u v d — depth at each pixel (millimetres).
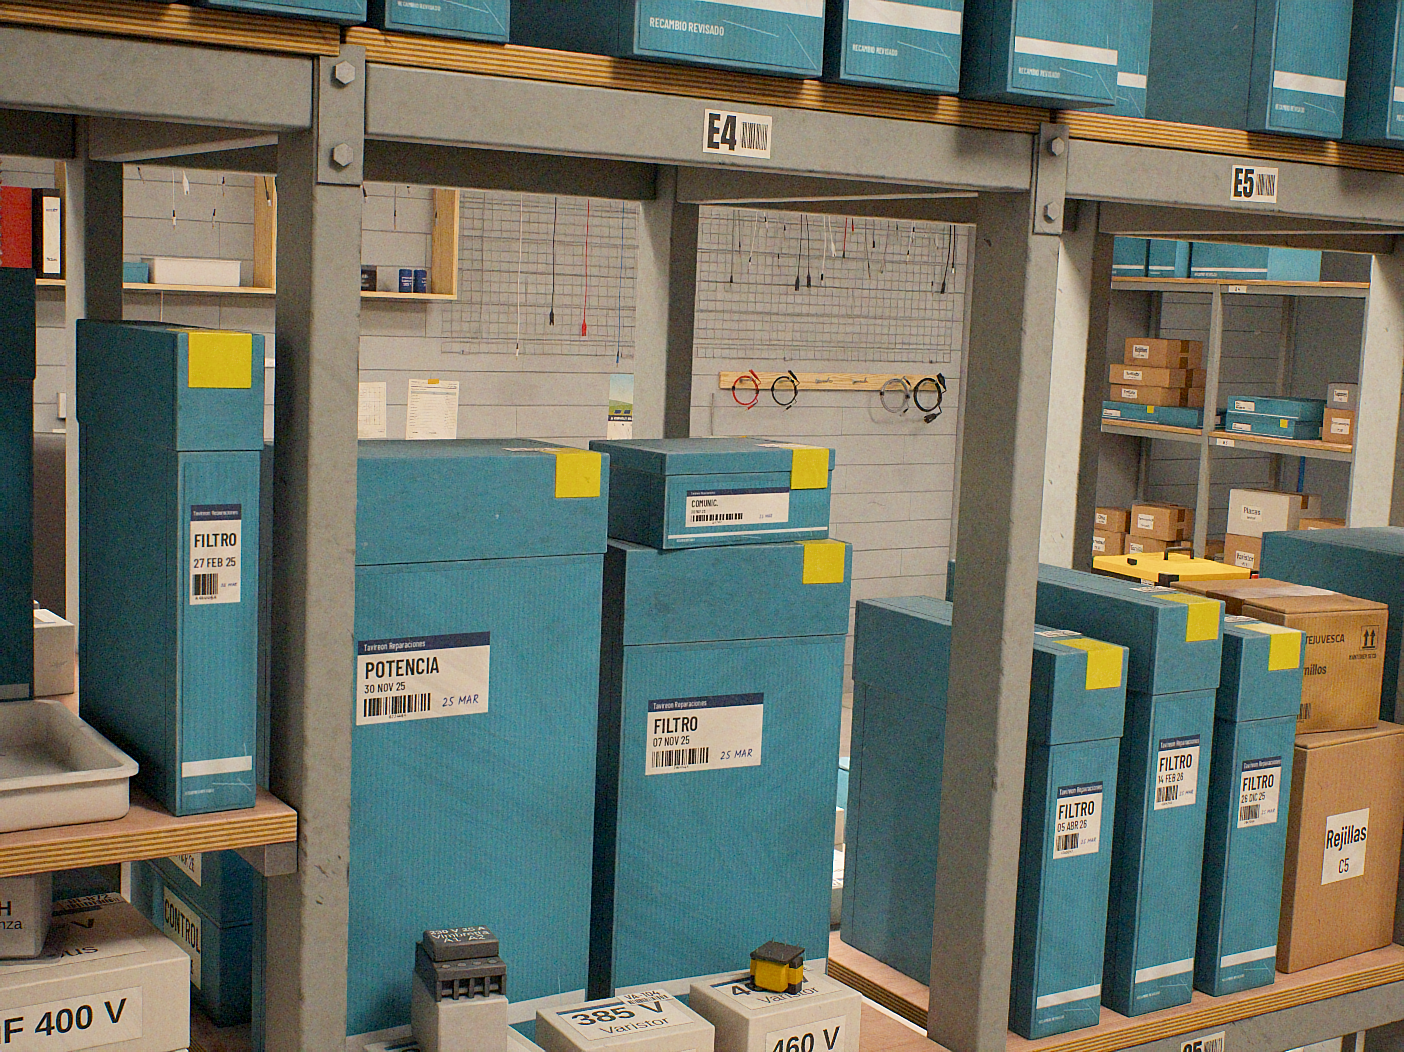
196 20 984
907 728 1550
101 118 1396
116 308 1457
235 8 985
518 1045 1235
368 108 1046
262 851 1080
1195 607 1465
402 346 7201
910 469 8608
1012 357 1333
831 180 1510
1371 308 2323
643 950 1391
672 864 1393
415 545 1230
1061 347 2038
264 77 1012
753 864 1425
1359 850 1640
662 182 1724
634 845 1376
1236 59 1418
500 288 7388
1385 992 1647
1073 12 1244
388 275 7132
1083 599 1513
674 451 1345
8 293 1180
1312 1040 1601
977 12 1246
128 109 977
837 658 1435
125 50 972
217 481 1043
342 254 1048
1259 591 1678
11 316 1183
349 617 1079
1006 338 1337
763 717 1412
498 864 1298
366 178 1582
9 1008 1024
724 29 1138
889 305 8420
